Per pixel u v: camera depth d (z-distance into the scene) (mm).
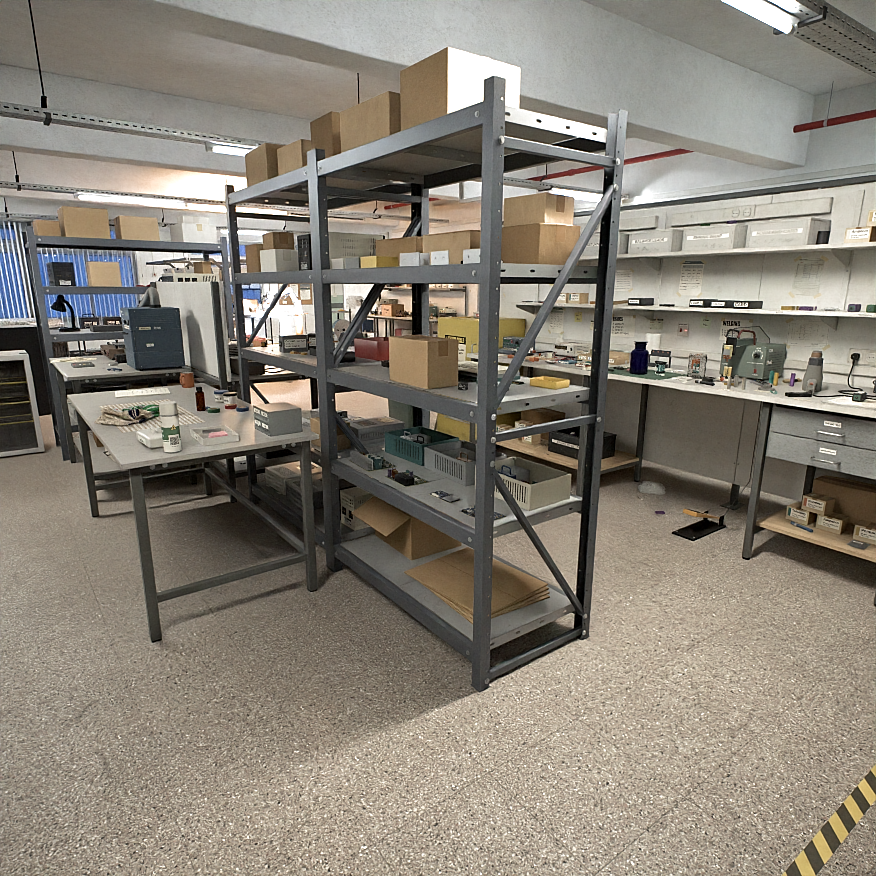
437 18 3129
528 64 3533
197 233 5319
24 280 10814
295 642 2471
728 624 2615
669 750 1906
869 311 3043
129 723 2017
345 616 2665
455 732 1977
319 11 2771
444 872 1509
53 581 2977
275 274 3138
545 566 3146
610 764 1849
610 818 1663
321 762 1853
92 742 1934
